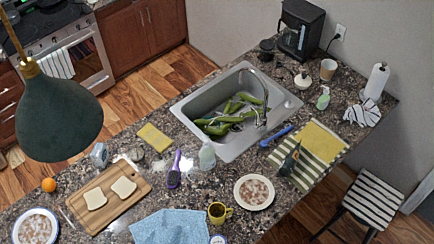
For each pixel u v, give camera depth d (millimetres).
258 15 2722
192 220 1689
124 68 3445
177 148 1945
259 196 1754
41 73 793
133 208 1737
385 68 1948
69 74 2902
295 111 2078
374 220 1910
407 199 2487
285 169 1755
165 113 2094
